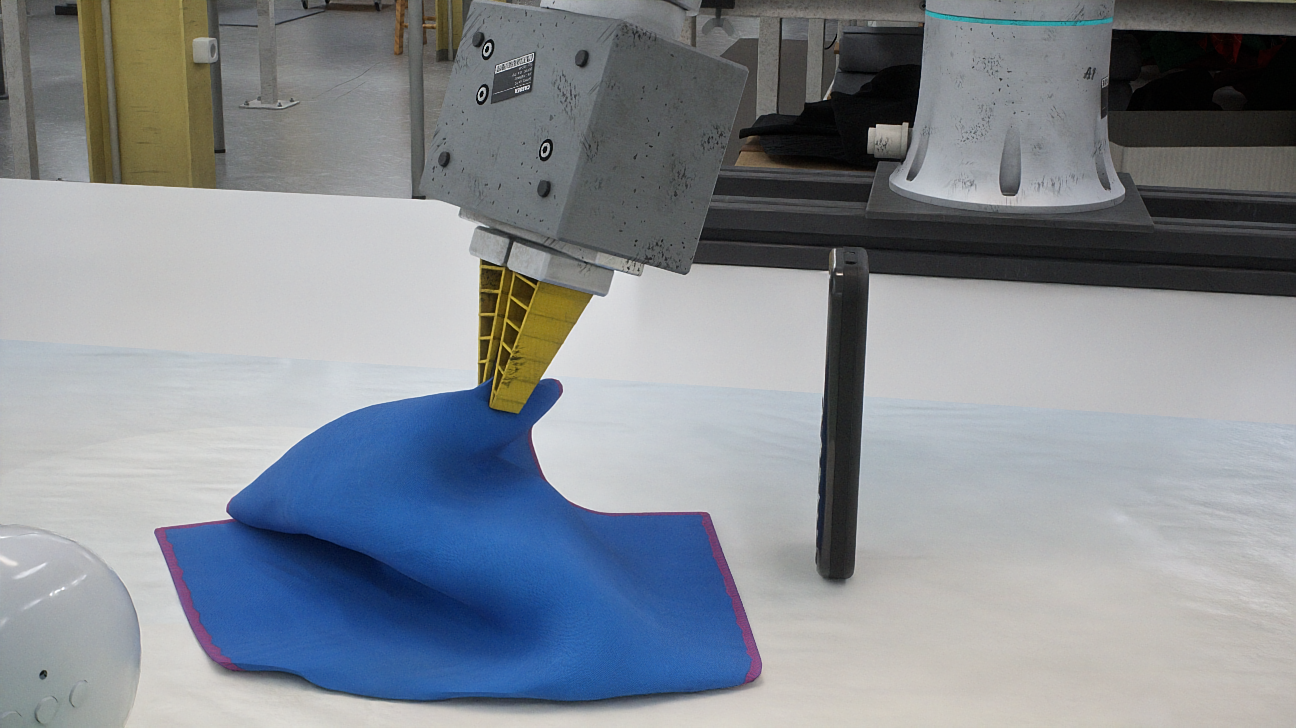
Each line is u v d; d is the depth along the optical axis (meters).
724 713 0.601
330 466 0.683
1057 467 0.840
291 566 0.710
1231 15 2.113
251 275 1.170
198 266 1.191
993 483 0.818
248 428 0.874
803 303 1.125
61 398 0.914
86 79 4.874
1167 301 1.146
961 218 1.168
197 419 0.885
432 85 7.521
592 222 0.643
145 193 1.419
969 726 0.595
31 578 0.478
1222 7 2.112
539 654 0.620
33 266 1.184
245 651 0.630
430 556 0.638
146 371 0.961
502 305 0.696
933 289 1.165
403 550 0.641
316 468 0.689
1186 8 2.119
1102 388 0.964
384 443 0.671
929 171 1.206
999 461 0.846
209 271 1.179
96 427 0.871
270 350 1.006
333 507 0.666
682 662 0.615
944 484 0.815
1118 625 0.673
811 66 4.583
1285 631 0.670
